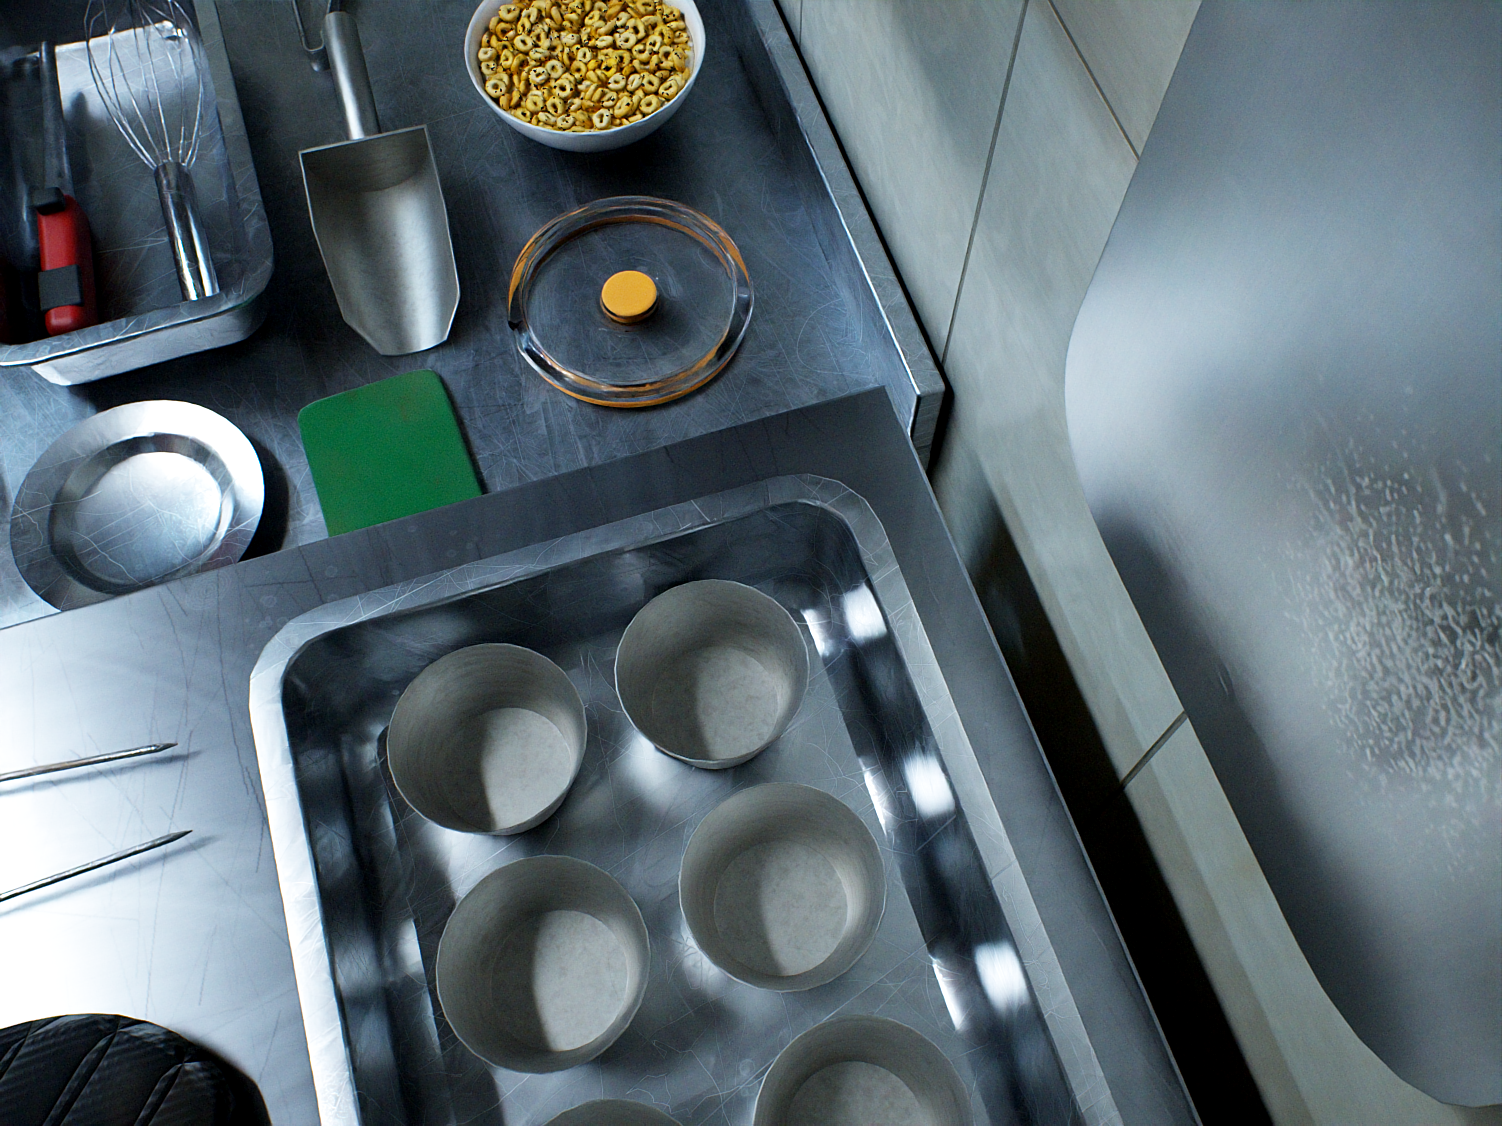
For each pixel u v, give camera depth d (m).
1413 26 0.290
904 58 0.679
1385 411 0.335
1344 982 0.434
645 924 0.562
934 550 0.635
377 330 0.822
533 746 0.589
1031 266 0.597
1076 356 0.499
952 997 0.549
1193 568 0.456
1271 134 0.348
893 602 0.553
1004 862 0.509
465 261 0.852
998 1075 0.534
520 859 0.522
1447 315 0.304
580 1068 0.539
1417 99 0.295
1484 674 0.326
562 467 0.790
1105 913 0.565
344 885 0.531
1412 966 0.393
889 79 0.710
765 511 0.572
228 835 0.578
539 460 0.792
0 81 0.900
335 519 0.767
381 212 0.866
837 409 0.667
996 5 0.556
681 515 0.570
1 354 0.745
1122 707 0.640
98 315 0.833
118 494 0.780
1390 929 0.399
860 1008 0.548
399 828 0.579
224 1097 0.520
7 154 0.871
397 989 0.544
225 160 0.881
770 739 0.564
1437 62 0.286
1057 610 0.690
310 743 0.548
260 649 0.614
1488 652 0.322
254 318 0.806
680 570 0.590
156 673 0.609
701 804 0.583
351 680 0.579
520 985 0.547
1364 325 0.333
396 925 0.559
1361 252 0.327
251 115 0.902
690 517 0.569
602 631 0.609
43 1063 0.516
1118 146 0.489
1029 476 0.674
